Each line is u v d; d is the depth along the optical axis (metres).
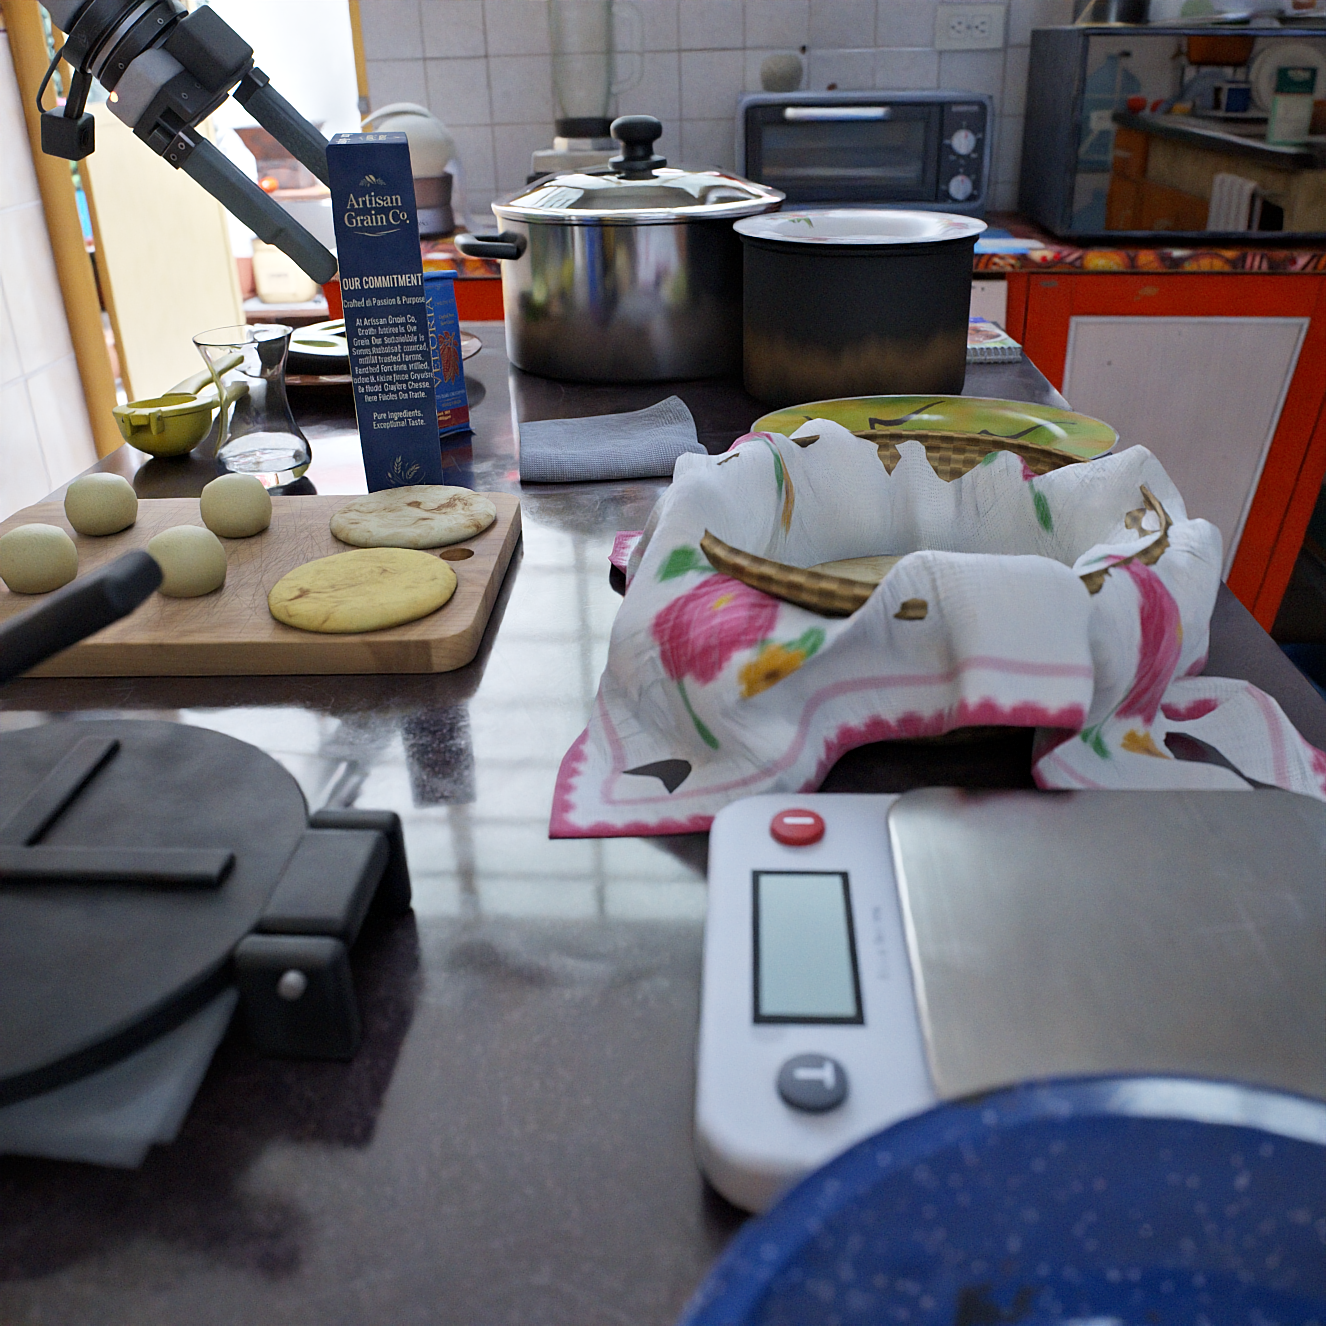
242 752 0.428
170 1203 0.302
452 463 0.837
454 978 0.376
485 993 0.370
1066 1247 0.239
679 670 0.463
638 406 0.956
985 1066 0.298
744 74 2.097
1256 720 0.482
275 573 0.622
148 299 2.643
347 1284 0.282
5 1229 0.295
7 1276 0.283
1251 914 0.346
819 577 0.454
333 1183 0.308
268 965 0.330
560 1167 0.311
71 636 0.316
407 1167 0.312
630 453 0.811
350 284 0.684
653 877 0.419
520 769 0.483
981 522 0.606
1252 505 1.900
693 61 2.091
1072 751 0.468
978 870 0.369
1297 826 0.384
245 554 0.646
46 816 0.388
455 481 0.803
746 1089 0.302
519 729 0.512
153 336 2.670
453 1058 0.346
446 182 1.969
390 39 2.099
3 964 0.329
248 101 0.728
